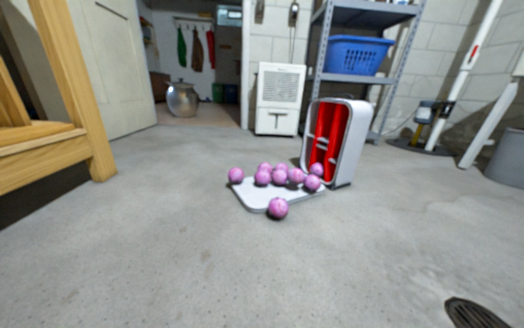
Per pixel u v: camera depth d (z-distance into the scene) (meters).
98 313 0.317
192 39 4.205
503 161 0.932
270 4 1.406
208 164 0.944
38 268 0.384
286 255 0.452
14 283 0.354
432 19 1.508
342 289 0.381
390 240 0.520
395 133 1.911
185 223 0.534
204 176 0.817
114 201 0.610
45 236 0.461
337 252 0.470
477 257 0.482
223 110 3.113
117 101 1.240
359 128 0.680
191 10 3.986
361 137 0.710
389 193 0.774
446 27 1.538
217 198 0.663
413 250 0.491
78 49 0.596
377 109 1.795
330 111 0.767
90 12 1.013
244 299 0.352
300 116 1.779
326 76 1.281
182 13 3.998
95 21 1.046
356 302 0.359
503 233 0.578
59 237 0.461
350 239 0.514
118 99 1.248
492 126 0.974
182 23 4.056
